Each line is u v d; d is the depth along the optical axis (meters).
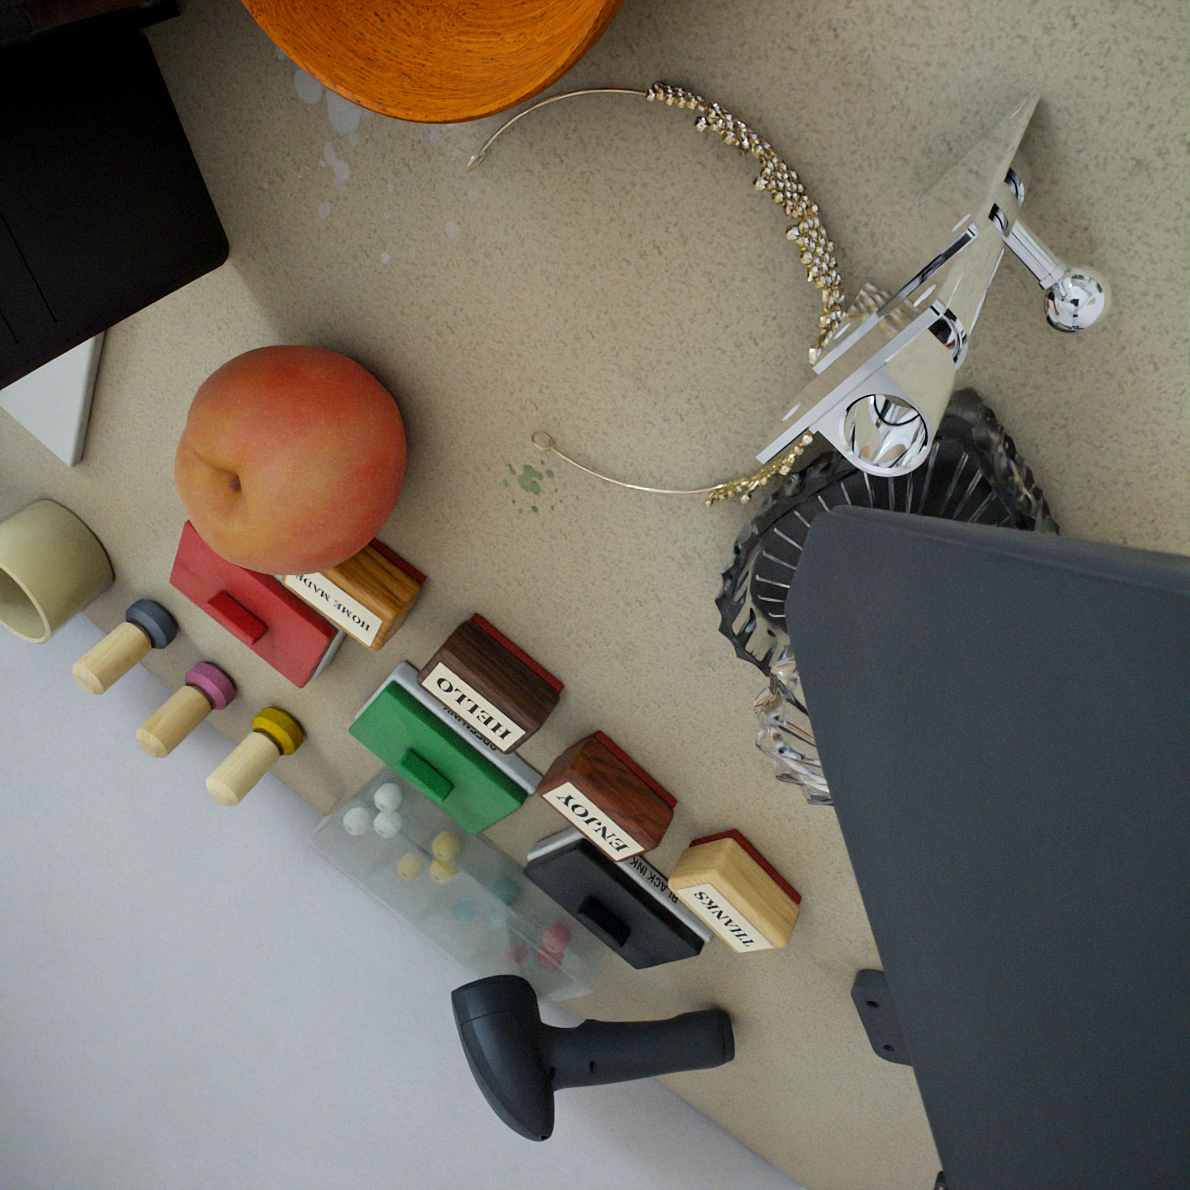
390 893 0.636
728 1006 0.545
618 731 0.428
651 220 0.273
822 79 0.230
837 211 0.249
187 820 0.587
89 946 0.526
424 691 0.459
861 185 0.243
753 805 0.420
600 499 0.348
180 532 0.481
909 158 0.233
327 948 0.598
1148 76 0.200
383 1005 0.600
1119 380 0.244
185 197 0.327
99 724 0.584
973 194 0.166
